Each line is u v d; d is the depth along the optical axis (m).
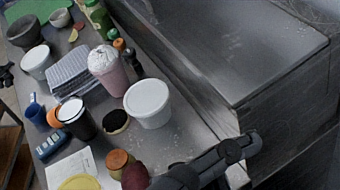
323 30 0.528
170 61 0.785
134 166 0.738
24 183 2.054
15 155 1.997
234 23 0.628
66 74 1.035
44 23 1.422
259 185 0.703
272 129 0.612
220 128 0.696
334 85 0.611
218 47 0.606
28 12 1.559
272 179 0.713
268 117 0.580
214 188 0.167
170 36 0.679
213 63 0.588
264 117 0.574
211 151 0.173
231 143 0.172
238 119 0.548
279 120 0.602
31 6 1.589
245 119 0.554
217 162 0.167
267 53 0.550
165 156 0.794
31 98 1.080
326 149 0.748
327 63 0.552
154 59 0.970
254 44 0.575
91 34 1.234
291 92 0.560
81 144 0.925
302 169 0.756
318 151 0.731
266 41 0.567
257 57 0.554
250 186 0.686
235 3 0.662
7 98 2.808
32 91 1.169
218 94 0.554
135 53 0.972
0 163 1.965
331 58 0.547
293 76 0.533
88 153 0.894
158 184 0.160
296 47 0.531
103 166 0.850
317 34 0.527
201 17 0.677
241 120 0.552
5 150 2.016
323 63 0.546
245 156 0.174
